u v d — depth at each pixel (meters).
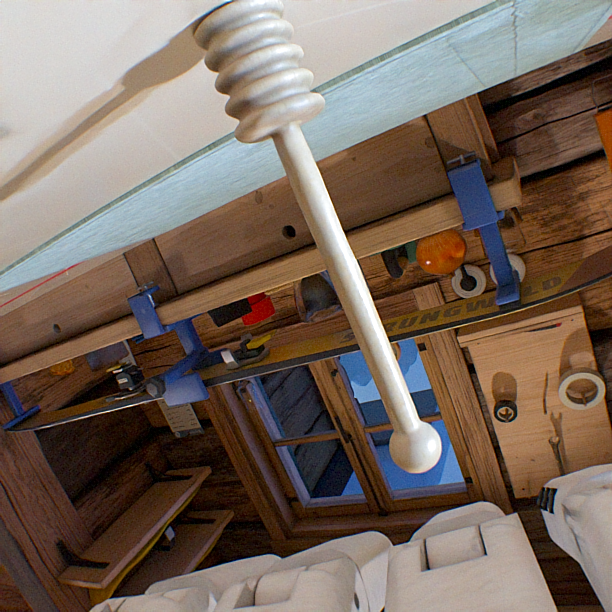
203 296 0.914
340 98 0.228
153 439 1.935
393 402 0.112
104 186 0.214
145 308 0.965
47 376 1.604
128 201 0.268
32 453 1.477
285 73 0.094
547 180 1.112
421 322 0.802
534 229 1.151
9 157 0.122
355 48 0.161
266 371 0.923
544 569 1.441
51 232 0.266
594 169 1.055
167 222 0.508
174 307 0.950
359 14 0.128
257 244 0.898
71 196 0.203
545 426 1.267
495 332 1.165
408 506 1.637
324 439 1.686
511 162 0.893
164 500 1.674
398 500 1.645
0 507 1.339
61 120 0.115
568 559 1.417
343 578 0.052
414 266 1.299
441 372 1.361
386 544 0.081
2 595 2.420
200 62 0.119
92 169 0.176
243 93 0.095
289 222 0.859
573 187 1.087
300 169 0.103
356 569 0.058
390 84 0.241
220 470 1.839
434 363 1.361
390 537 1.603
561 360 1.197
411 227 0.724
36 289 0.637
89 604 1.477
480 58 0.259
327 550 0.063
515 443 1.317
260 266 0.876
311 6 0.110
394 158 0.754
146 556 1.722
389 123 0.435
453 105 0.690
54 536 1.452
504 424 1.313
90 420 1.702
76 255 0.424
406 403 0.112
